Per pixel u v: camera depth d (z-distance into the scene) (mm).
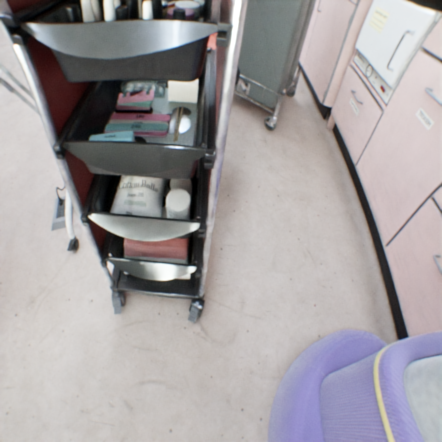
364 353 635
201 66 310
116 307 749
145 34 247
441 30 664
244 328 830
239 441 638
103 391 656
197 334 800
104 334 749
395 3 828
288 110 1586
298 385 607
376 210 1012
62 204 944
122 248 726
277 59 1133
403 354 369
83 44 240
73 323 745
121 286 746
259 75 1248
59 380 640
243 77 1308
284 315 869
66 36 236
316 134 1492
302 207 1148
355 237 1101
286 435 541
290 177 1241
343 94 1296
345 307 907
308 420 533
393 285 923
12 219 901
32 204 957
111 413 627
